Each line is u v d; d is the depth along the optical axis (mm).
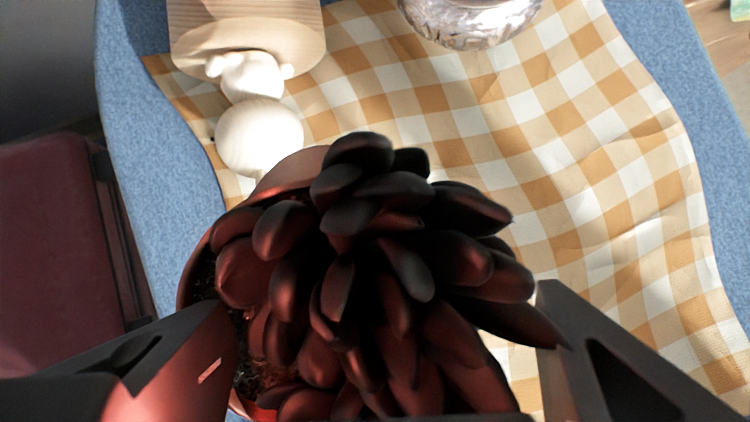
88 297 735
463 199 102
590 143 339
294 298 112
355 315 121
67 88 1065
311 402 140
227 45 296
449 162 340
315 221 123
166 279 335
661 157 336
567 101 343
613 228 331
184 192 343
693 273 326
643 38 349
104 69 356
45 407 78
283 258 117
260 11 274
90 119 1190
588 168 337
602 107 342
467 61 349
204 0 275
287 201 113
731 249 329
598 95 343
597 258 329
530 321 112
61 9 855
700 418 95
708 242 327
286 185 128
